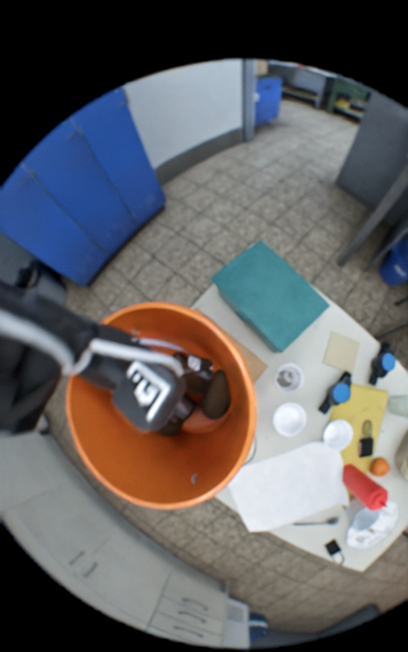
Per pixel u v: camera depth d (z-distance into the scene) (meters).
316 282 1.326
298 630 0.870
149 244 1.372
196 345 0.394
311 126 1.647
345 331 0.526
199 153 1.365
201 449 0.380
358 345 0.517
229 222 1.391
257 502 0.468
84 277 1.176
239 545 1.094
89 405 0.265
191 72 0.507
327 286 1.323
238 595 1.008
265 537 1.103
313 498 0.465
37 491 0.676
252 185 1.449
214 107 0.966
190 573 0.989
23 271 0.959
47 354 0.094
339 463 0.471
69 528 0.662
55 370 0.104
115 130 0.564
